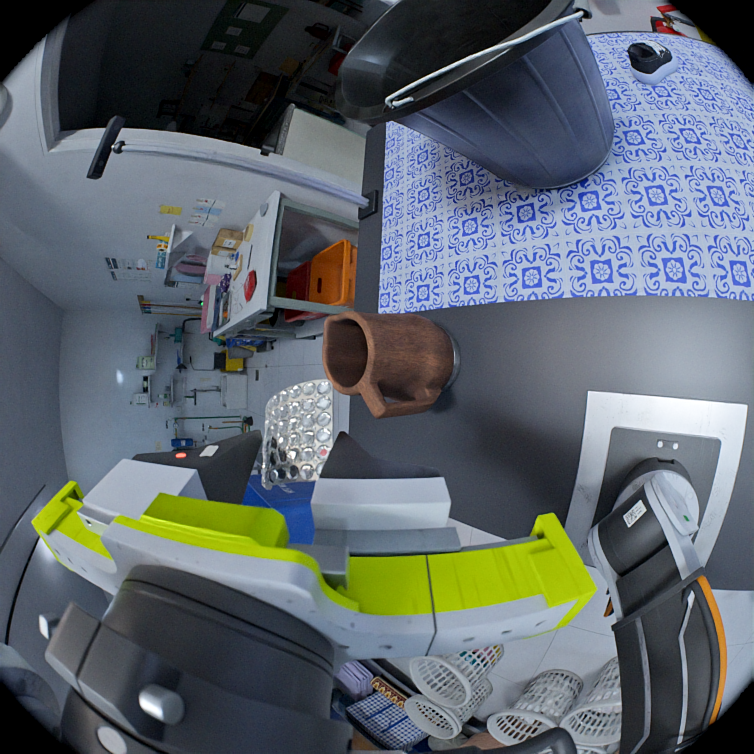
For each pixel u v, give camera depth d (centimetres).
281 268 240.1
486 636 5.4
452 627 5.1
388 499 7.9
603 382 29.6
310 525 171.0
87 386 300.7
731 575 10.6
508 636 5.5
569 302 32.7
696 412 19.1
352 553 7.4
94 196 85.4
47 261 125.7
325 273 193.0
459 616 5.4
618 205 25.4
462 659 103.4
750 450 13.1
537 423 36.4
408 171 53.7
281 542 5.8
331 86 206.6
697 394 20.0
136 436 352.2
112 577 5.1
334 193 56.4
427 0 15.7
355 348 45.6
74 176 63.2
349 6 219.4
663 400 22.5
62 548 5.1
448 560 7.0
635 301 25.9
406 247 54.7
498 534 39.7
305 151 132.2
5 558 59.0
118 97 130.7
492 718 71.2
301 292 224.2
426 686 109.5
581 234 30.2
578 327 32.0
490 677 116.1
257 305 126.1
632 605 10.6
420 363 39.7
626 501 15.9
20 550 87.9
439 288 49.0
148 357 349.7
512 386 39.4
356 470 9.6
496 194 39.4
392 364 37.2
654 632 7.6
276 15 103.8
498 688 109.5
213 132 262.8
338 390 40.3
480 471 42.9
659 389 23.9
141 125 198.6
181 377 399.1
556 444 34.2
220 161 40.6
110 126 23.2
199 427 418.3
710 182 13.2
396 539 7.7
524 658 104.1
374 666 170.9
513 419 39.2
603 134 19.4
